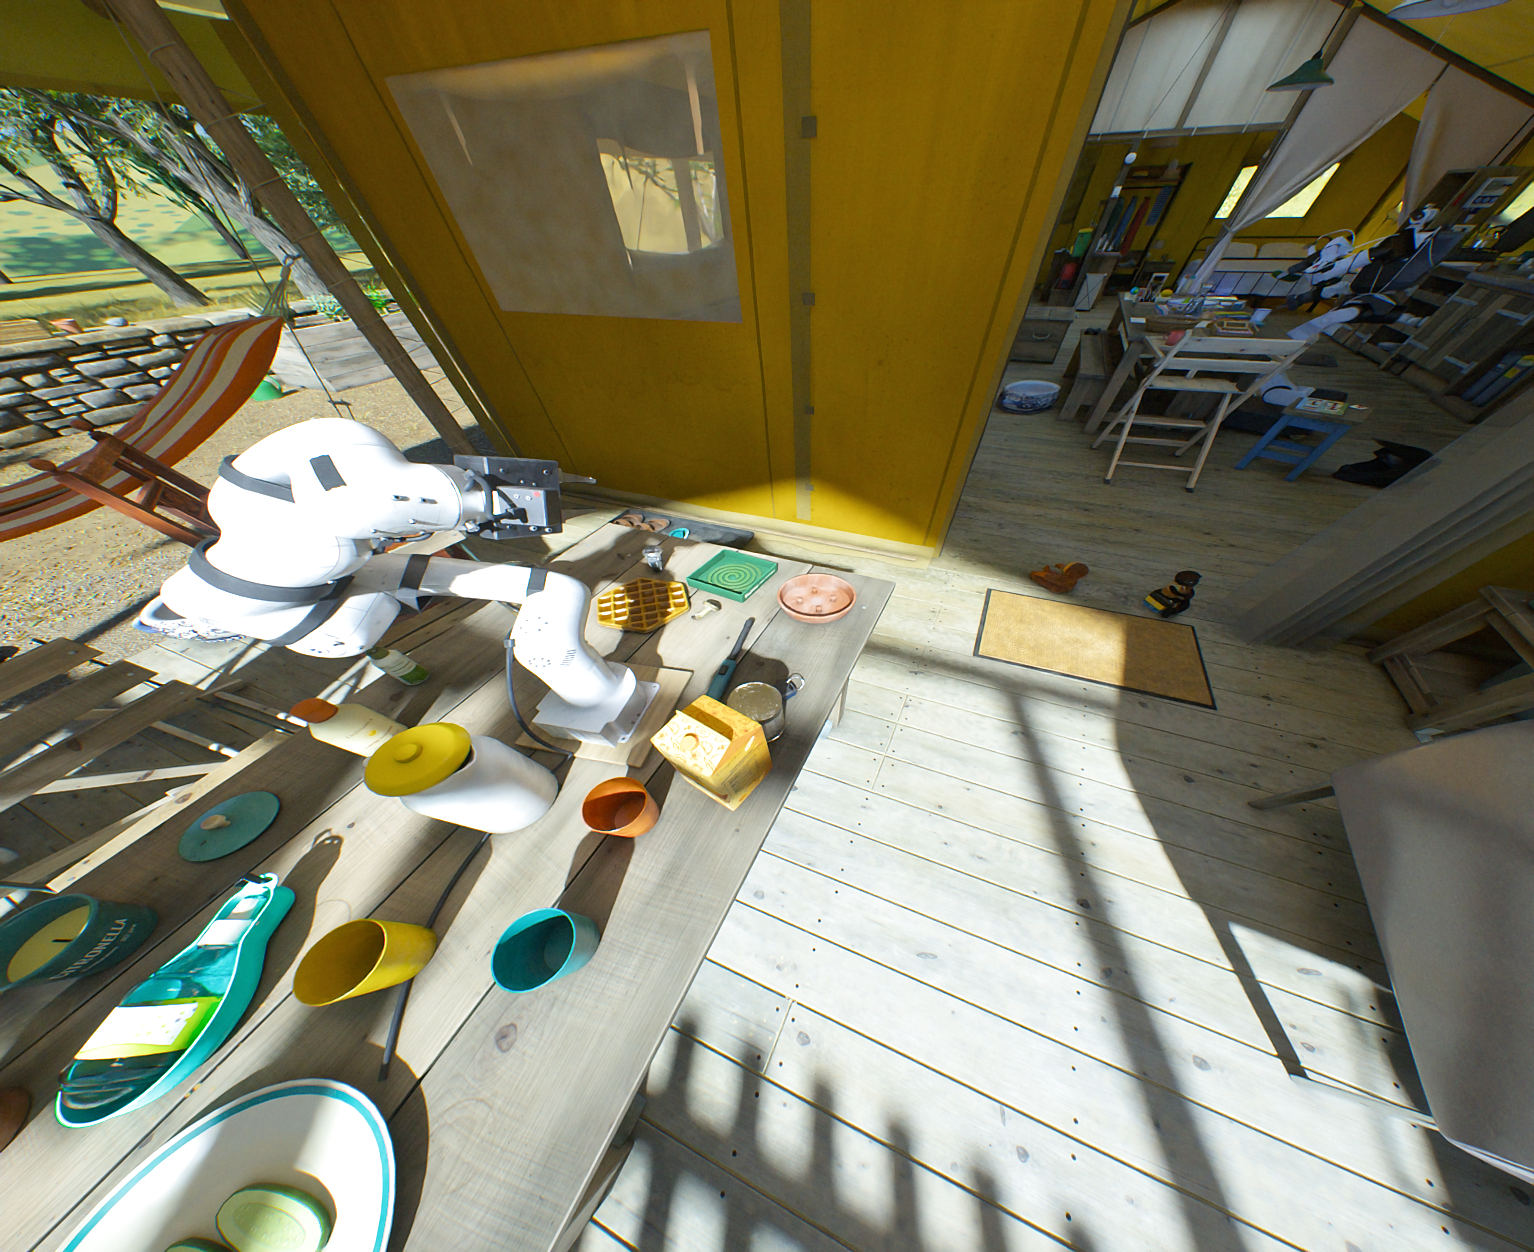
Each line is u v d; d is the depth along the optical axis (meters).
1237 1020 0.938
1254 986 0.977
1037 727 1.466
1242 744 1.406
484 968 0.507
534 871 0.581
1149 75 4.939
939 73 0.987
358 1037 0.467
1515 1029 0.623
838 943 1.052
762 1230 0.758
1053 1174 0.795
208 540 0.406
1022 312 1.284
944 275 1.266
